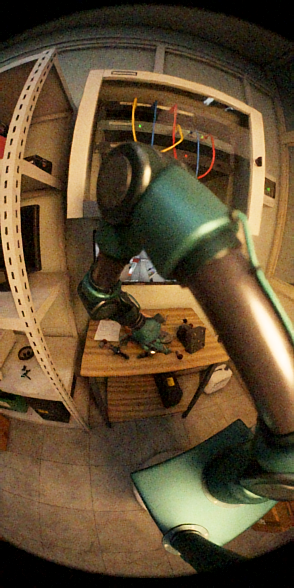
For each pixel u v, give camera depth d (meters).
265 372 0.100
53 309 0.860
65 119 0.428
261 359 0.103
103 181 0.168
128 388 1.024
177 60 0.260
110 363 0.563
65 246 0.694
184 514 0.093
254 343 0.106
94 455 0.630
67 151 0.489
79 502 0.296
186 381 1.263
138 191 0.135
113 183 0.154
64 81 0.183
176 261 0.135
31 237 0.473
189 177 0.131
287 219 0.862
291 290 0.795
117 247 0.225
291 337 0.097
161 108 0.304
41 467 0.441
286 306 0.853
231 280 0.117
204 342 0.659
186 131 0.356
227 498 0.094
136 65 0.283
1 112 0.204
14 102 0.188
